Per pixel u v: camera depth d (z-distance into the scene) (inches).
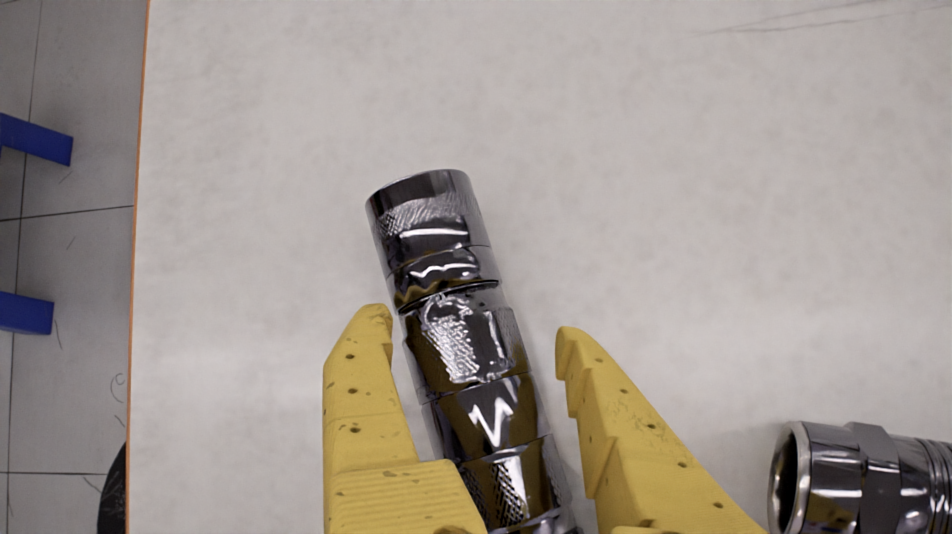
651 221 6.65
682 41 6.87
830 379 6.15
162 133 7.76
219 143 7.61
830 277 6.29
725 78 6.74
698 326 6.43
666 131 6.76
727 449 6.22
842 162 6.42
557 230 6.80
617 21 7.02
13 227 43.50
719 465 6.21
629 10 7.02
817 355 6.20
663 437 4.98
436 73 7.28
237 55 7.75
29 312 40.17
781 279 6.36
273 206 7.37
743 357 6.32
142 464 7.20
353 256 7.13
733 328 6.37
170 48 7.93
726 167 6.61
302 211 7.31
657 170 6.72
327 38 7.57
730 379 6.31
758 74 6.69
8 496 40.66
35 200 43.50
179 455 7.14
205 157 7.61
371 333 5.60
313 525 6.78
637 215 6.69
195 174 7.60
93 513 39.48
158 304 7.44
